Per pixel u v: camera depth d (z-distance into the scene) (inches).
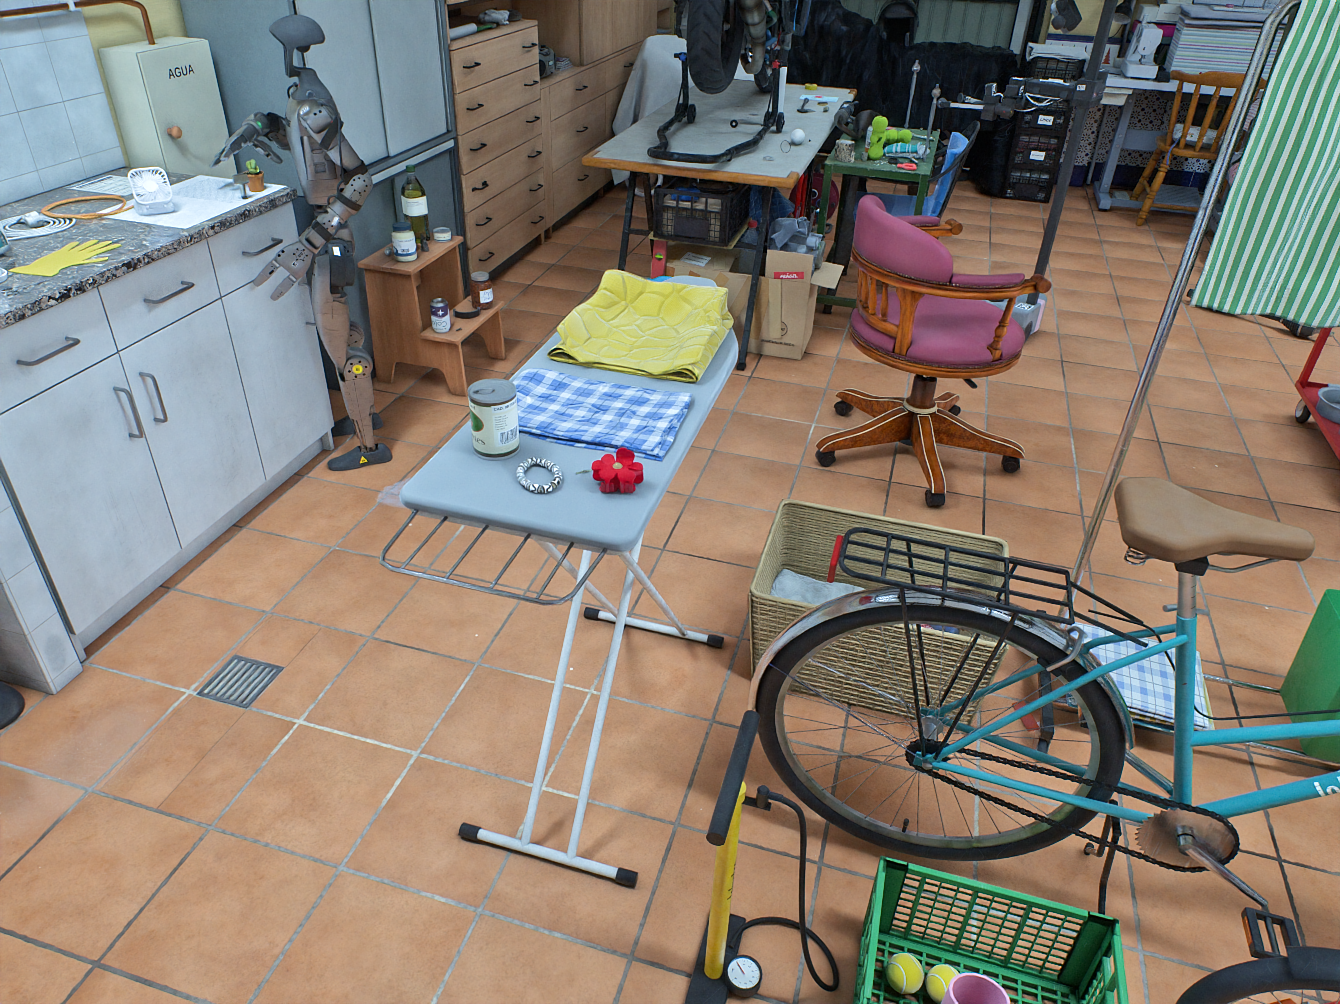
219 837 75.08
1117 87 213.82
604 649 94.60
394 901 70.89
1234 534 51.67
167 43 109.48
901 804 72.89
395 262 131.50
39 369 79.69
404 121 138.06
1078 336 164.77
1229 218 64.27
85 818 76.16
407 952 67.60
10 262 84.05
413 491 55.30
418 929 69.08
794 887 72.91
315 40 97.98
